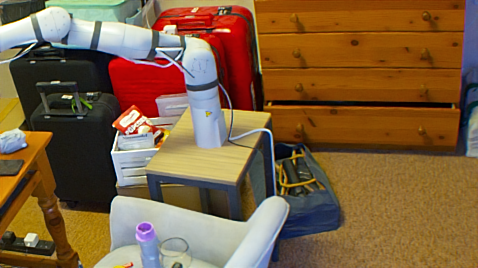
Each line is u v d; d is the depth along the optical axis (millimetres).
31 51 2736
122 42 1728
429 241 2132
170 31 2545
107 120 2512
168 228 1798
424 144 2449
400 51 2311
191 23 2635
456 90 2292
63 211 2913
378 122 2490
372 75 2429
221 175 1769
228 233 1669
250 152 1817
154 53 1754
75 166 2693
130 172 2377
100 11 2450
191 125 2016
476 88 2452
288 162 2471
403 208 2307
